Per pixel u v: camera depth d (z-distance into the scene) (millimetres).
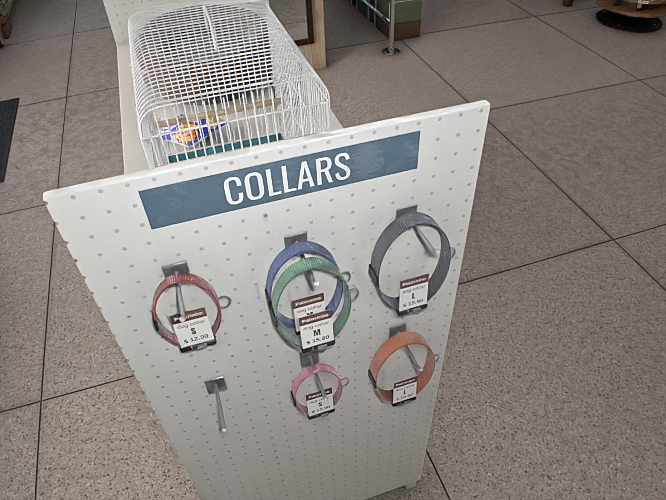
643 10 3240
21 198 2256
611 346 1609
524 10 3616
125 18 1508
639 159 2309
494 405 1483
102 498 1328
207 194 544
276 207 584
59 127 2680
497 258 1898
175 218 550
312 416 815
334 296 682
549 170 2269
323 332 648
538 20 3482
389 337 817
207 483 947
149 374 700
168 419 780
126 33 1536
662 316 1683
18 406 1526
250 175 545
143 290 601
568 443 1393
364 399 925
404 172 610
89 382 1580
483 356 1602
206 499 988
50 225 2118
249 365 756
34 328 1736
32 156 2493
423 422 1063
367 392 912
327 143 565
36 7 4051
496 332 1664
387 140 572
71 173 2377
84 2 4074
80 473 1377
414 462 1187
